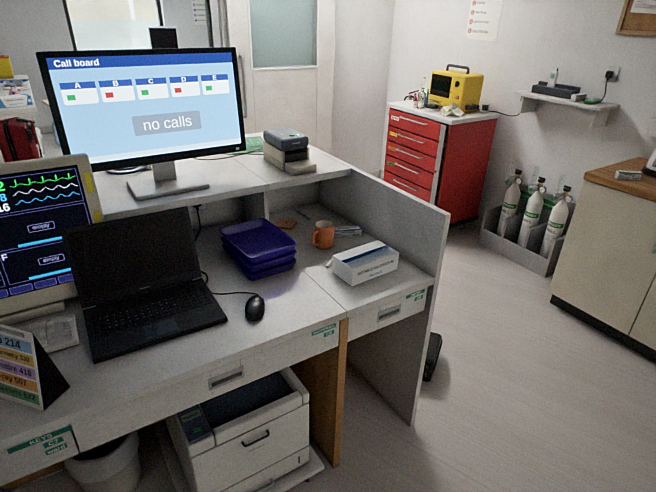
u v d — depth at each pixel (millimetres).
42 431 1016
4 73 4620
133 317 1331
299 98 3789
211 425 1460
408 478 1770
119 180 1691
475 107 3208
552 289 2738
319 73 3791
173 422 1538
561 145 3052
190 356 1216
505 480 1772
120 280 1397
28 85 4335
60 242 1318
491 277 3111
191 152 1612
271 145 1871
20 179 1220
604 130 2794
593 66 2759
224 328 1324
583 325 2660
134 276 1417
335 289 1520
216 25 3357
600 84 2749
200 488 1443
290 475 1679
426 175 3366
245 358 1279
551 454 1881
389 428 1978
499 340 2521
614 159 2785
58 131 1374
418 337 1771
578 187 3021
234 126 1664
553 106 3034
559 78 2954
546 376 2282
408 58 4072
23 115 3448
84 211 1328
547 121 3095
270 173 1801
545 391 2191
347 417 2025
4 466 1015
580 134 2925
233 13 3220
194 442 1356
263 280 1558
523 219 3276
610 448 1914
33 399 1041
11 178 1209
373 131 4543
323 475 1773
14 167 1206
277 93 3663
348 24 3892
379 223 1809
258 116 3658
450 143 3131
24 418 1025
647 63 2515
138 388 1112
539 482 1768
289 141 1791
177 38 5904
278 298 1465
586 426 2012
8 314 1311
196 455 1377
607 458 1871
